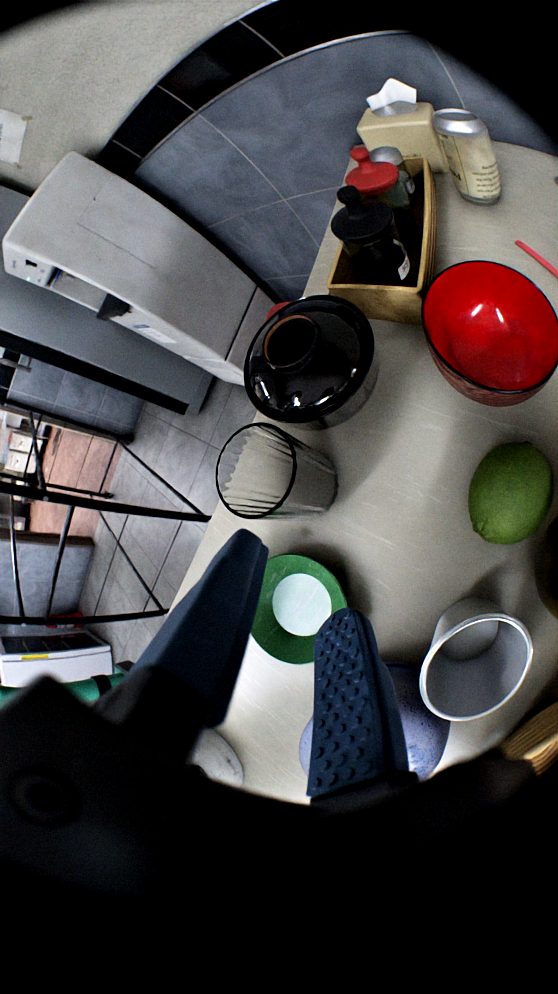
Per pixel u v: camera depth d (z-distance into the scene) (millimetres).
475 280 121
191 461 1514
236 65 146
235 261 906
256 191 512
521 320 104
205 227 748
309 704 183
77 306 944
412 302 170
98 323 1025
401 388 203
